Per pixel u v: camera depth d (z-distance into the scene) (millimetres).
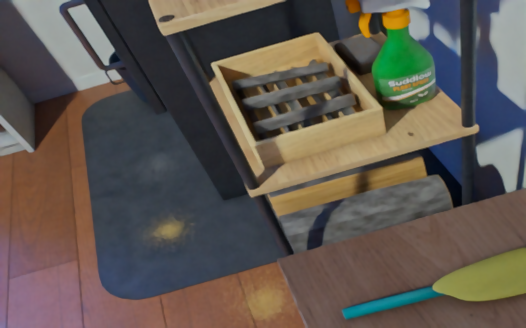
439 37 1195
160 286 1450
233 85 949
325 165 819
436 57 1260
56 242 1653
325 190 1086
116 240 1601
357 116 796
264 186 815
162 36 1165
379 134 836
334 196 1097
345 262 826
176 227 1587
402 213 1023
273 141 799
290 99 902
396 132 836
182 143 1851
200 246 1518
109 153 1897
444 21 1135
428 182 1024
